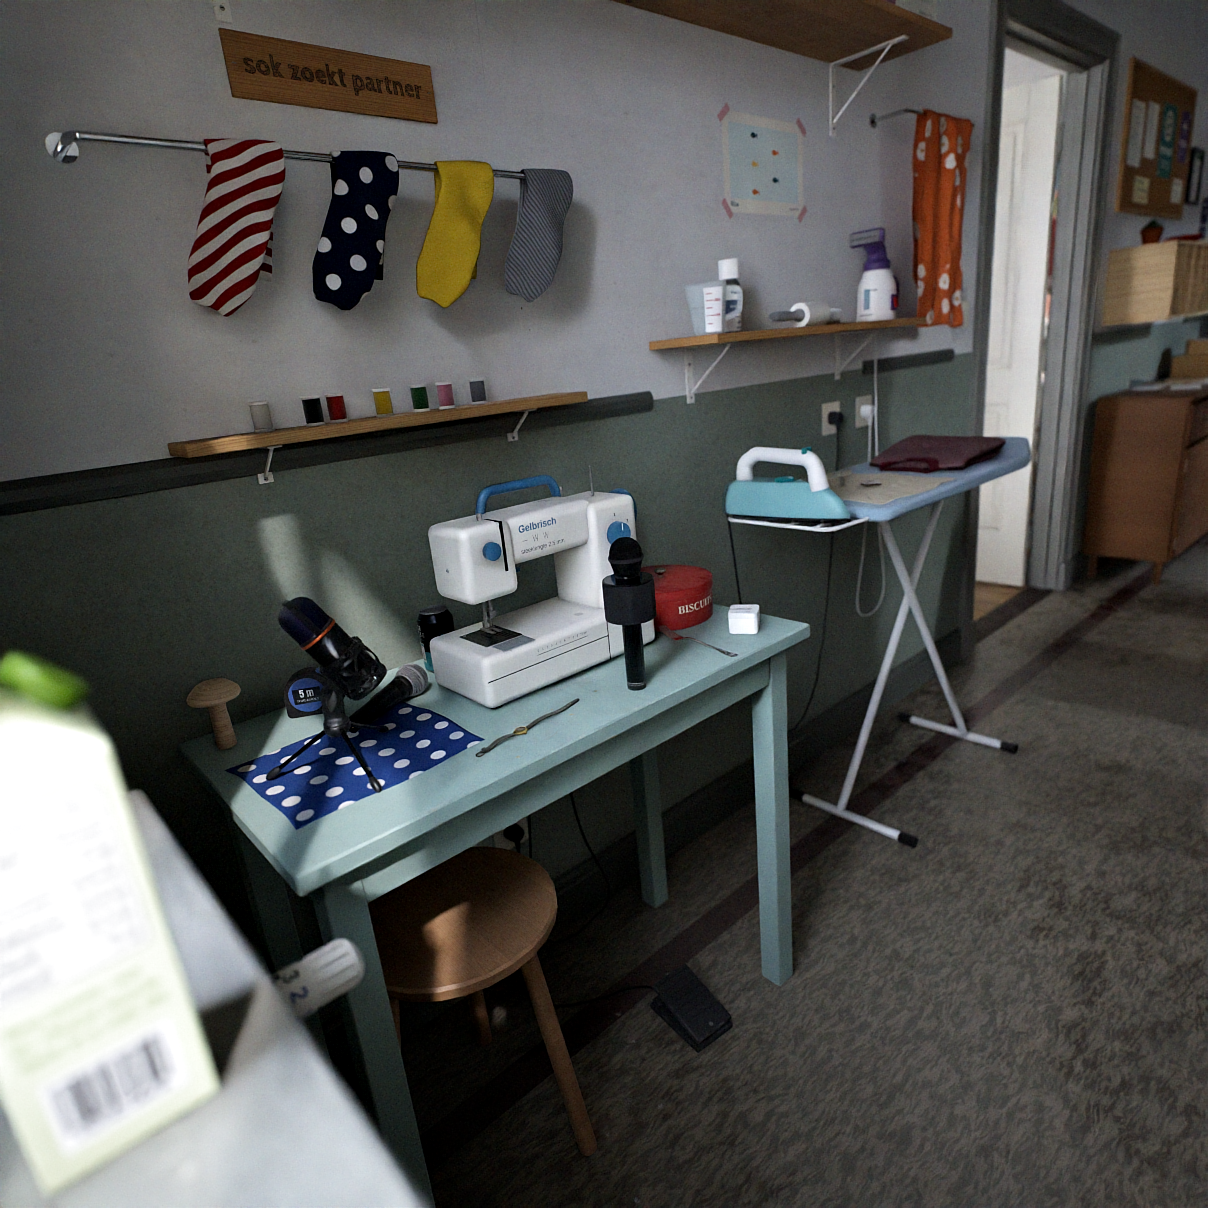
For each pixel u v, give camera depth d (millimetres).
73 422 1002
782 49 1759
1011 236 3291
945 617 2848
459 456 1387
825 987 1526
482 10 1274
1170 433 3302
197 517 1119
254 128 1083
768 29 1639
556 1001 1556
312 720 1141
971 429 2703
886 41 1773
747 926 1706
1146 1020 1388
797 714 2285
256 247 1028
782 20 1600
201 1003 426
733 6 1511
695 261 1694
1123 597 3422
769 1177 1189
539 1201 1187
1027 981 1494
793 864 1893
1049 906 1678
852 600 2384
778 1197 1160
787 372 1977
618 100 1485
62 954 314
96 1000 325
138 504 1066
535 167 1390
